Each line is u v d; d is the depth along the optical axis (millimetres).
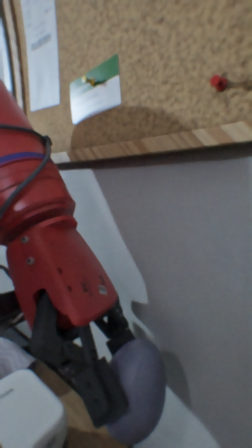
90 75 315
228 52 207
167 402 302
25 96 427
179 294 275
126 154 283
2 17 437
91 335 220
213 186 237
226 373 249
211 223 242
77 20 321
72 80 341
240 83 203
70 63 340
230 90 208
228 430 256
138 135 275
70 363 199
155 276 295
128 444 217
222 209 233
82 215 377
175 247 272
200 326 262
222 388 254
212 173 236
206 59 219
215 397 260
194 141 227
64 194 267
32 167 256
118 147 290
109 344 278
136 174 298
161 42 246
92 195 357
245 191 219
